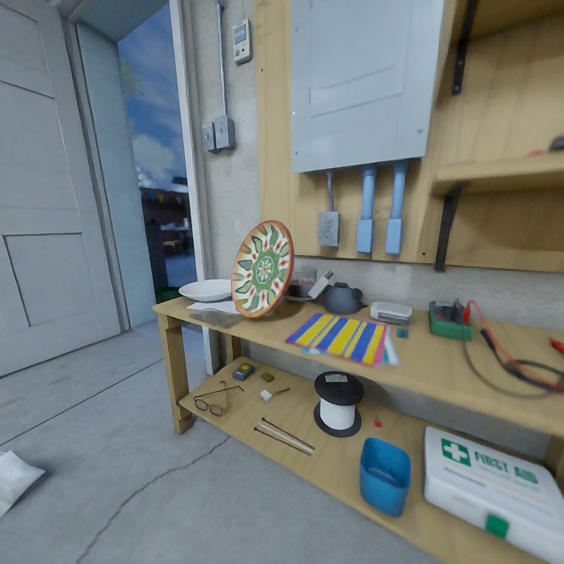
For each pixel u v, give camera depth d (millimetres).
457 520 524
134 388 1187
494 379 410
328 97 663
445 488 528
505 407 349
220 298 812
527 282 620
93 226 1553
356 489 587
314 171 793
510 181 443
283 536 620
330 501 697
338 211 816
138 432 935
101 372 1318
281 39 792
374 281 821
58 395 1143
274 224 673
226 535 624
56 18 1301
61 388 1192
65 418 1007
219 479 760
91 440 903
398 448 592
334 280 896
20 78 1218
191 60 995
